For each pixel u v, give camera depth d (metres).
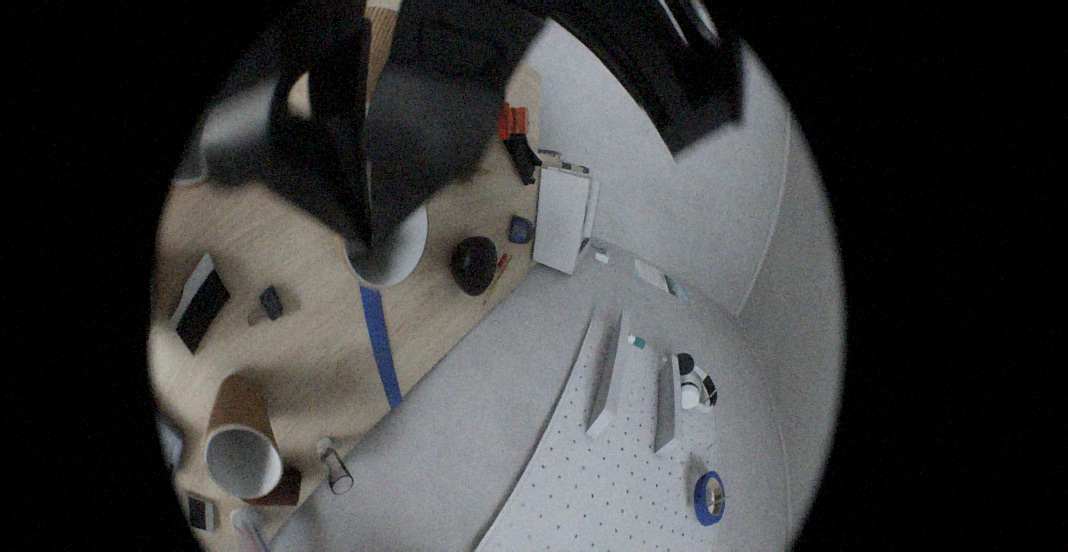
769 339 0.399
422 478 0.325
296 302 0.168
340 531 0.209
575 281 0.856
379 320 0.301
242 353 0.104
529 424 0.418
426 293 0.381
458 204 0.360
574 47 0.623
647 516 0.230
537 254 0.818
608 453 0.337
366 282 0.160
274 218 0.109
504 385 0.488
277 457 0.103
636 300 0.787
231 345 0.087
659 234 1.051
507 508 0.276
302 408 0.201
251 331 0.114
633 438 0.352
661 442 0.309
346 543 0.197
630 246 1.243
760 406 0.314
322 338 0.217
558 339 0.602
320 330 0.211
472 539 0.255
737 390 0.404
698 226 0.815
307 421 0.212
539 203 0.697
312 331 0.200
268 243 0.112
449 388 0.475
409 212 0.050
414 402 0.441
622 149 0.923
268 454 0.105
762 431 0.242
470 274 0.381
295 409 0.190
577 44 0.595
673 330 0.653
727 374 0.468
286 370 0.170
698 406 0.338
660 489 0.260
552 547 0.227
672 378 0.373
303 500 0.200
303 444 0.206
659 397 0.411
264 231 0.103
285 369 0.169
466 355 0.549
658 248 1.102
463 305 0.504
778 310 0.330
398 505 0.280
